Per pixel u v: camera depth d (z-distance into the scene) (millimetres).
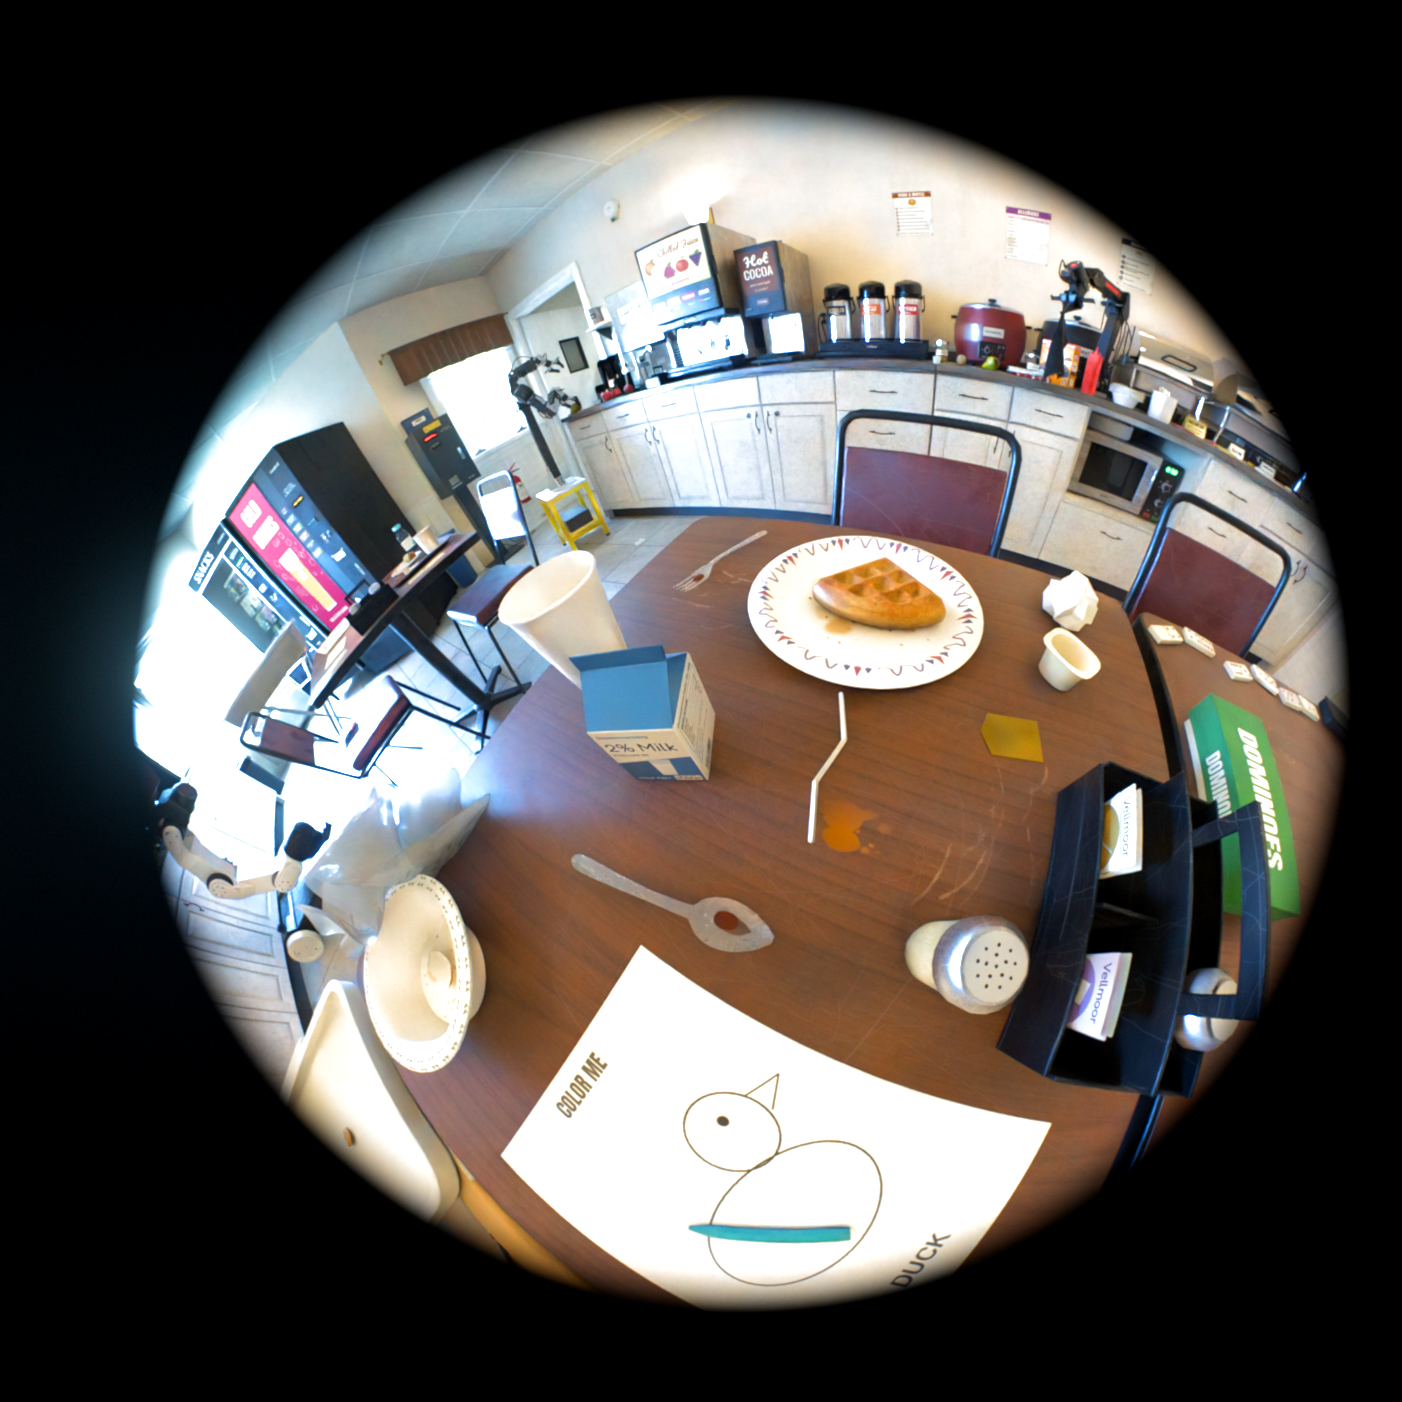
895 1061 115
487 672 1618
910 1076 108
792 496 1700
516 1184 69
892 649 274
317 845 879
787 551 358
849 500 602
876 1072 114
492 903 200
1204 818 95
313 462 899
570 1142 97
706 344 1300
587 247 1038
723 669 294
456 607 1198
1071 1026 75
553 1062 131
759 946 168
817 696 261
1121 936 98
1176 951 60
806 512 1818
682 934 178
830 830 201
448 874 217
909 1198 59
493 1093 113
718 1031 141
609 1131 104
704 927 179
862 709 247
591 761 262
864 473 553
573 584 280
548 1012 152
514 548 2702
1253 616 222
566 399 1622
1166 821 100
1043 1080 82
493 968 170
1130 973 79
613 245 1026
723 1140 100
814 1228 56
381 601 678
